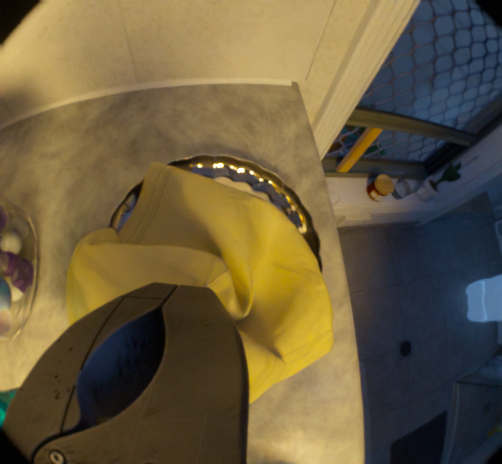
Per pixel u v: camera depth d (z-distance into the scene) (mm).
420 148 731
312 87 300
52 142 214
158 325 89
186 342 68
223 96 259
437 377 945
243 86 268
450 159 705
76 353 55
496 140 495
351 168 772
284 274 199
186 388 52
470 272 1150
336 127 373
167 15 169
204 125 243
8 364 140
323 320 180
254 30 204
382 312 1007
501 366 879
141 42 192
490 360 950
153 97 247
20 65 142
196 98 253
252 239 187
